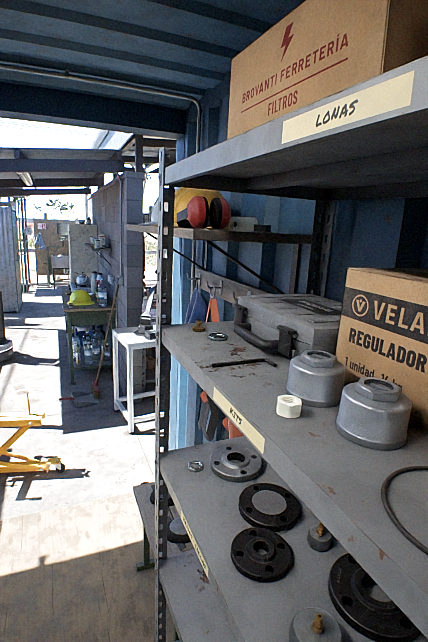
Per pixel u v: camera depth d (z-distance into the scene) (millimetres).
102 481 2591
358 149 473
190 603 901
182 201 1258
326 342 603
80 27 1083
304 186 905
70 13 1029
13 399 3684
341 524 308
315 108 311
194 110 1770
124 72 1472
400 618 519
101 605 1715
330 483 340
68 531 2139
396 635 493
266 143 386
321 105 304
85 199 6932
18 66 1348
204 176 801
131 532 2165
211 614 876
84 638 1559
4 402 3611
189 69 1396
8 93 1568
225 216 1040
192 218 1019
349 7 431
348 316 545
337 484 339
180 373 2206
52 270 9979
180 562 1018
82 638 1558
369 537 279
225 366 618
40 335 5765
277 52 570
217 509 751
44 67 1390
